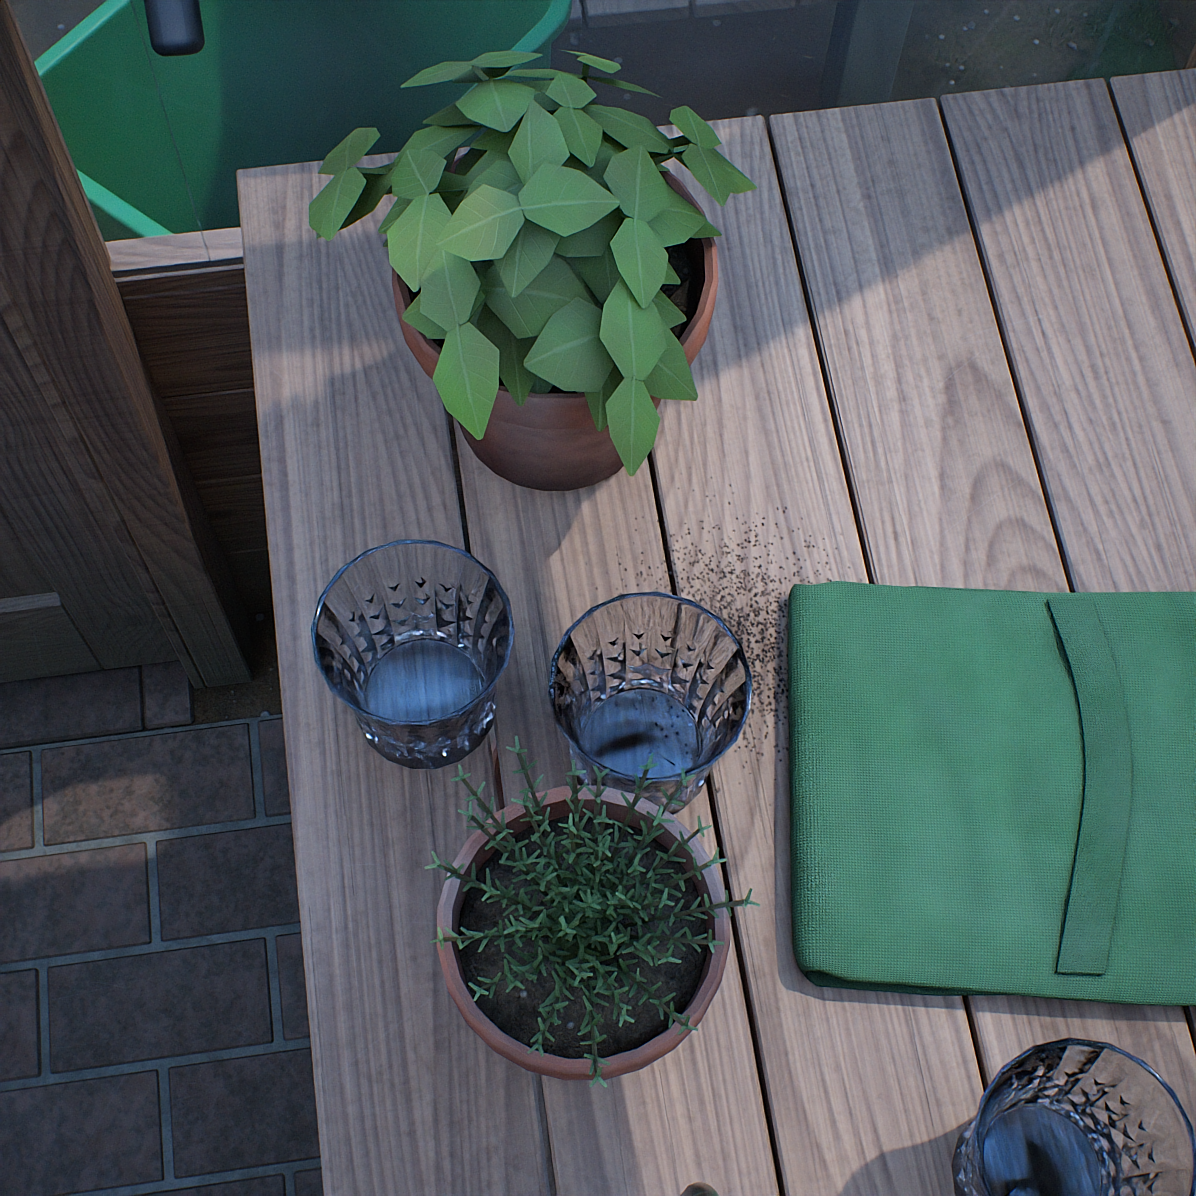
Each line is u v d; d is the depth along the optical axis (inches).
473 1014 28.38
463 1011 28.45
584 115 29.13
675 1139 31.80
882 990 32.75
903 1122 31.99
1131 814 33.49
